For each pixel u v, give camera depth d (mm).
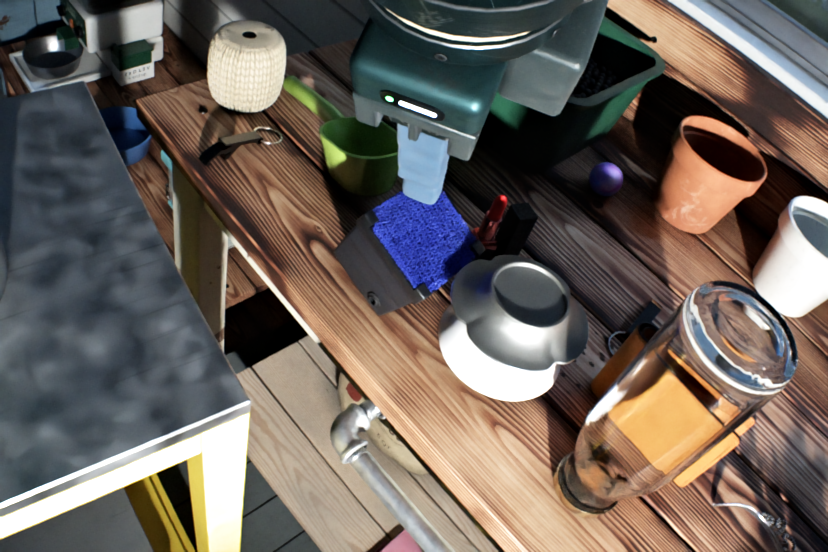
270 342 1495
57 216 480
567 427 507
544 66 185
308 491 1043
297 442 1093
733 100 723
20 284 435
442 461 465
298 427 1118
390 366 504
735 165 701
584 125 668
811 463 543
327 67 735
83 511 921
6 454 360
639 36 776
